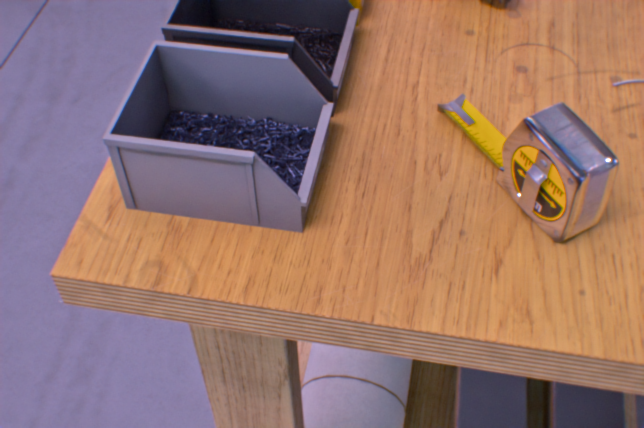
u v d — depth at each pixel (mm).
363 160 632
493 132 637
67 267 570
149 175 569
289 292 552
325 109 621
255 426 835
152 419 1427
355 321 537
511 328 529
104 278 563
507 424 1072
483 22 743
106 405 1446
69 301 590
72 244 583
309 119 640
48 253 1674
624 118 656
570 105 668
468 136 647
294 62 628
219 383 777
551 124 545
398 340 545
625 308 538
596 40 723
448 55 713
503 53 714
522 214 593
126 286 559
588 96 675
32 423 1427
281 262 569
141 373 1487
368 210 598
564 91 679
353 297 548
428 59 710
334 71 650
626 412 1188
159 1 2245
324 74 633
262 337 695
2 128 1923
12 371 1495
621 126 650
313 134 637
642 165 622
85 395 1460
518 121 657
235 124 646
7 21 2200
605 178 535
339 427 1035
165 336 1538
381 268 563
